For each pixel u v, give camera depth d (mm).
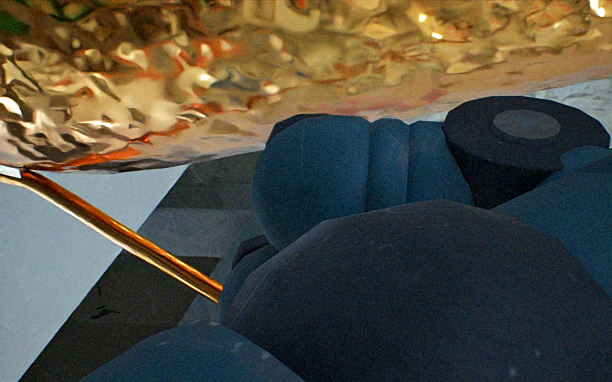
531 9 199
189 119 225
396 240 53
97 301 979
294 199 106
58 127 226
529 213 58
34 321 347
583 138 106
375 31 204
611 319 52
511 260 52
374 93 220
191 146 237
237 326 54
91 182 375
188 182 897
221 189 843
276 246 111
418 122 110
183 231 835
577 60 213
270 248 121
